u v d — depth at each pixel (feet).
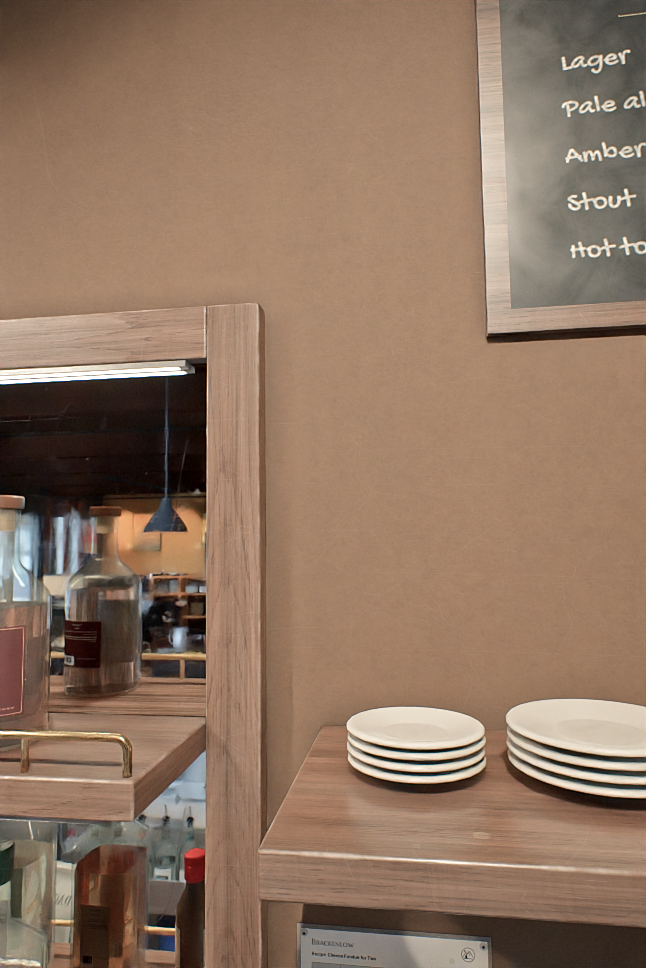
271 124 2.454
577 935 2.063
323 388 2.337
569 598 2.153
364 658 2.235
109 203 2.526
